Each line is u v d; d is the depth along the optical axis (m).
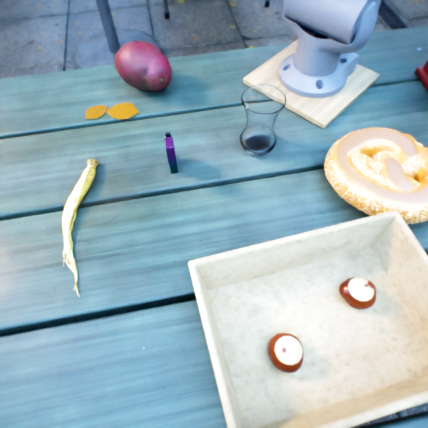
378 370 0.310
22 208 0.416
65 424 0.295
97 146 0.470
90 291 0.359
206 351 0.326
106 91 0.531
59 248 0.387
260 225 0.400
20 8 2.110
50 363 0.322
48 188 0.432
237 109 0.506
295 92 0.506
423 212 0.358
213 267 0.320
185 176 0.440
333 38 0.441
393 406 0.247
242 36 1.929
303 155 0.457
